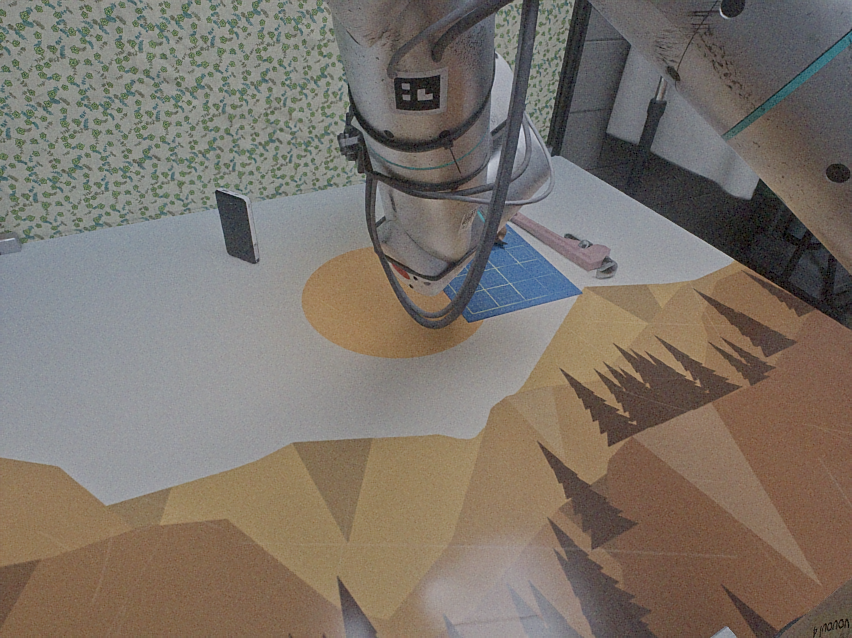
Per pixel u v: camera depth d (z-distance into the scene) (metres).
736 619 0.491
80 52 0.805
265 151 1.035
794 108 0.184
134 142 0.916
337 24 0.309
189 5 0.837
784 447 0.656
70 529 0.525
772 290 0.933
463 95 0.343
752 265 2.272
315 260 0.929
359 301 0.844
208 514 0.548
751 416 0.694
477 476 0.602
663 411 0.694
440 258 0.543
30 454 0.590
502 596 0.499
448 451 0.627
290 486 0.579
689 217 2.209
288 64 0.960
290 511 0.556
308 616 0.476
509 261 0.954
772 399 0.721
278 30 0.919
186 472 0.585
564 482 0.601
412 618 0.479
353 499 0.571
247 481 0.581
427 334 0.790
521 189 0.582
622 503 0.584
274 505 0.560
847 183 0.186
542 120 1.312
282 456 0.609
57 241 0.935
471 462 0.617
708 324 0.845
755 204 2.383
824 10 0.166
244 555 0.516
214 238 0.968
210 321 0.787
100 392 0.668
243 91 0.951
